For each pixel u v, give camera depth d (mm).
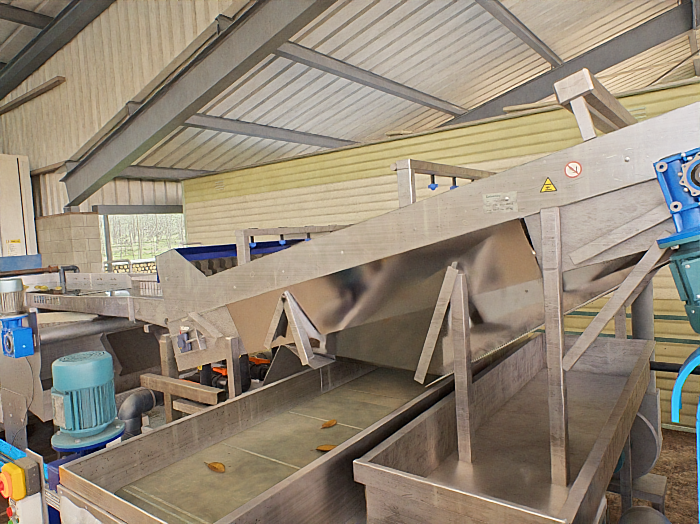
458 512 1020
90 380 1431
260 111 7977
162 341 2468
